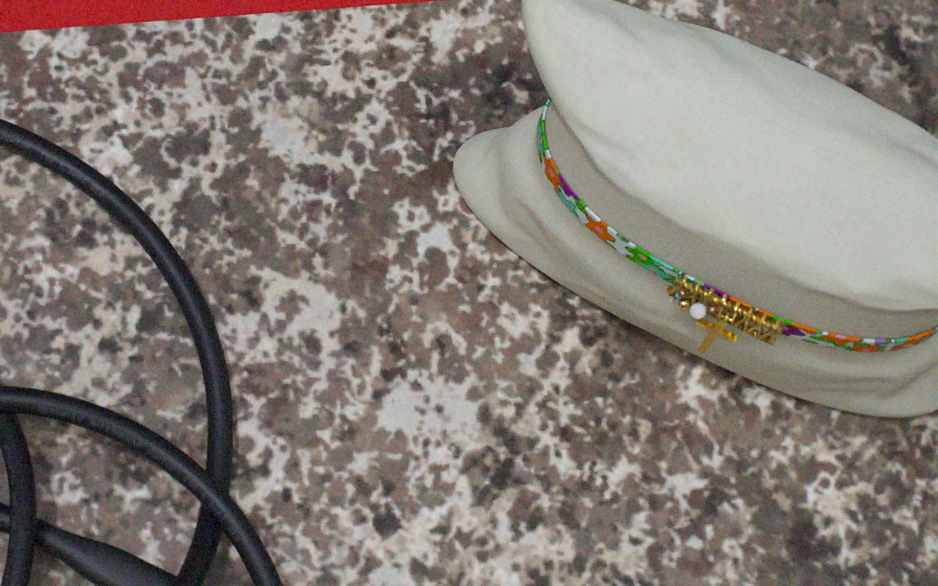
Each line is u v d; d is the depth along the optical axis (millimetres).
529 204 492
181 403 494
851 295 450
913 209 446
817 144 448
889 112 462
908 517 502
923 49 546
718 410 507
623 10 458
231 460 486
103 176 507
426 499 492
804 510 500
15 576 463
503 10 537
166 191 512
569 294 513
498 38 535
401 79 528
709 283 469
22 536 466
